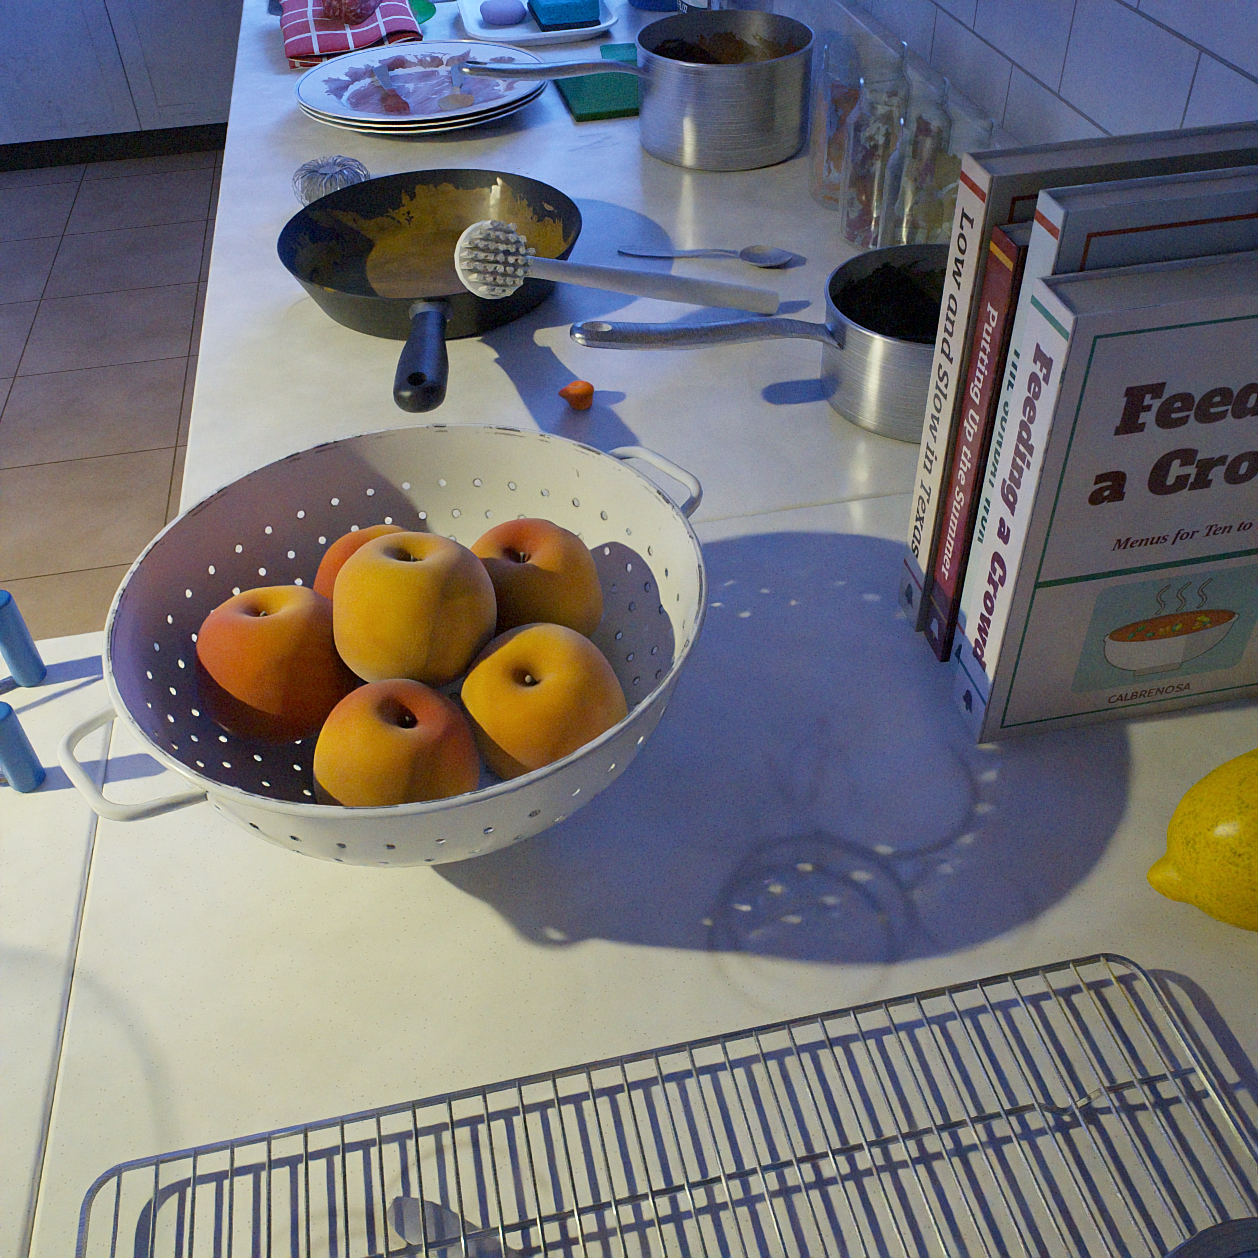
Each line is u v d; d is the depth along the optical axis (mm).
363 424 864
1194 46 725
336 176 1117
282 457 622
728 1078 496
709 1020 515
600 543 635
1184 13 729
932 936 542
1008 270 523
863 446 825
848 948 539
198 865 583
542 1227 439
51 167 3668
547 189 1043
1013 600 562
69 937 555
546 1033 513
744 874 569
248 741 557
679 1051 489
